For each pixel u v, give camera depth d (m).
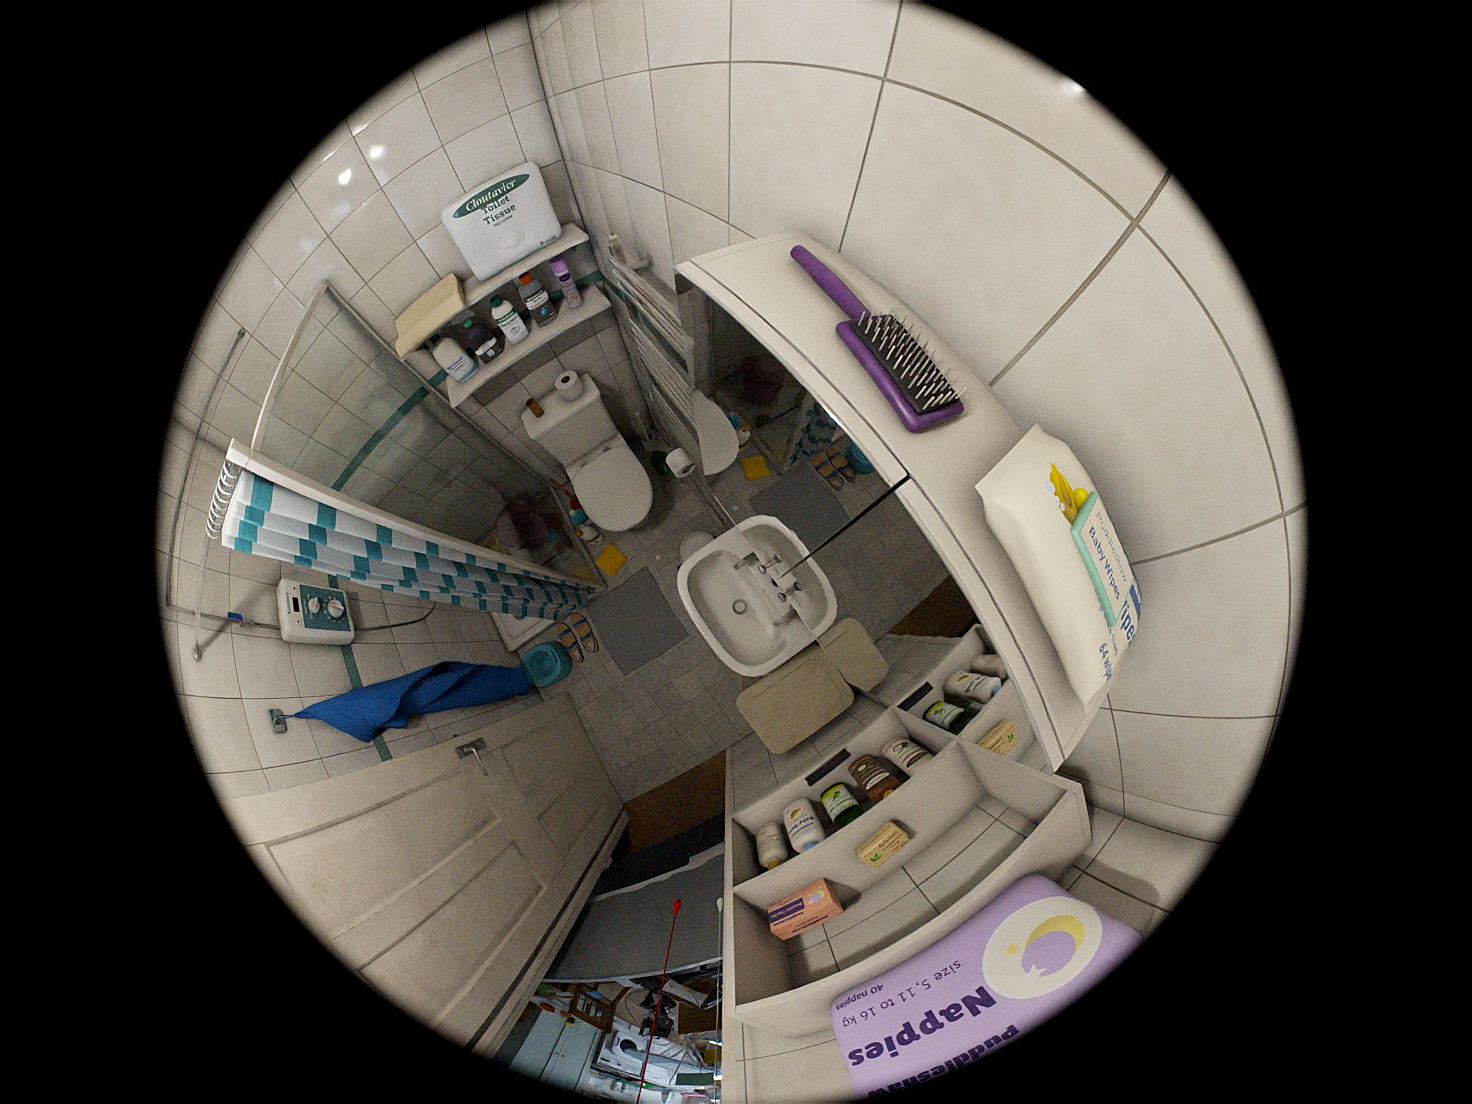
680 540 2.053
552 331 0.967
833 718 1.283
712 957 0.475
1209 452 0.057
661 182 0.358
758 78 0.110
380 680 0.780
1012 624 0.178
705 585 1.301
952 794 0.469
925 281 0.206
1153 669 0.139
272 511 0.197
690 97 0.167
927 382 0.196
